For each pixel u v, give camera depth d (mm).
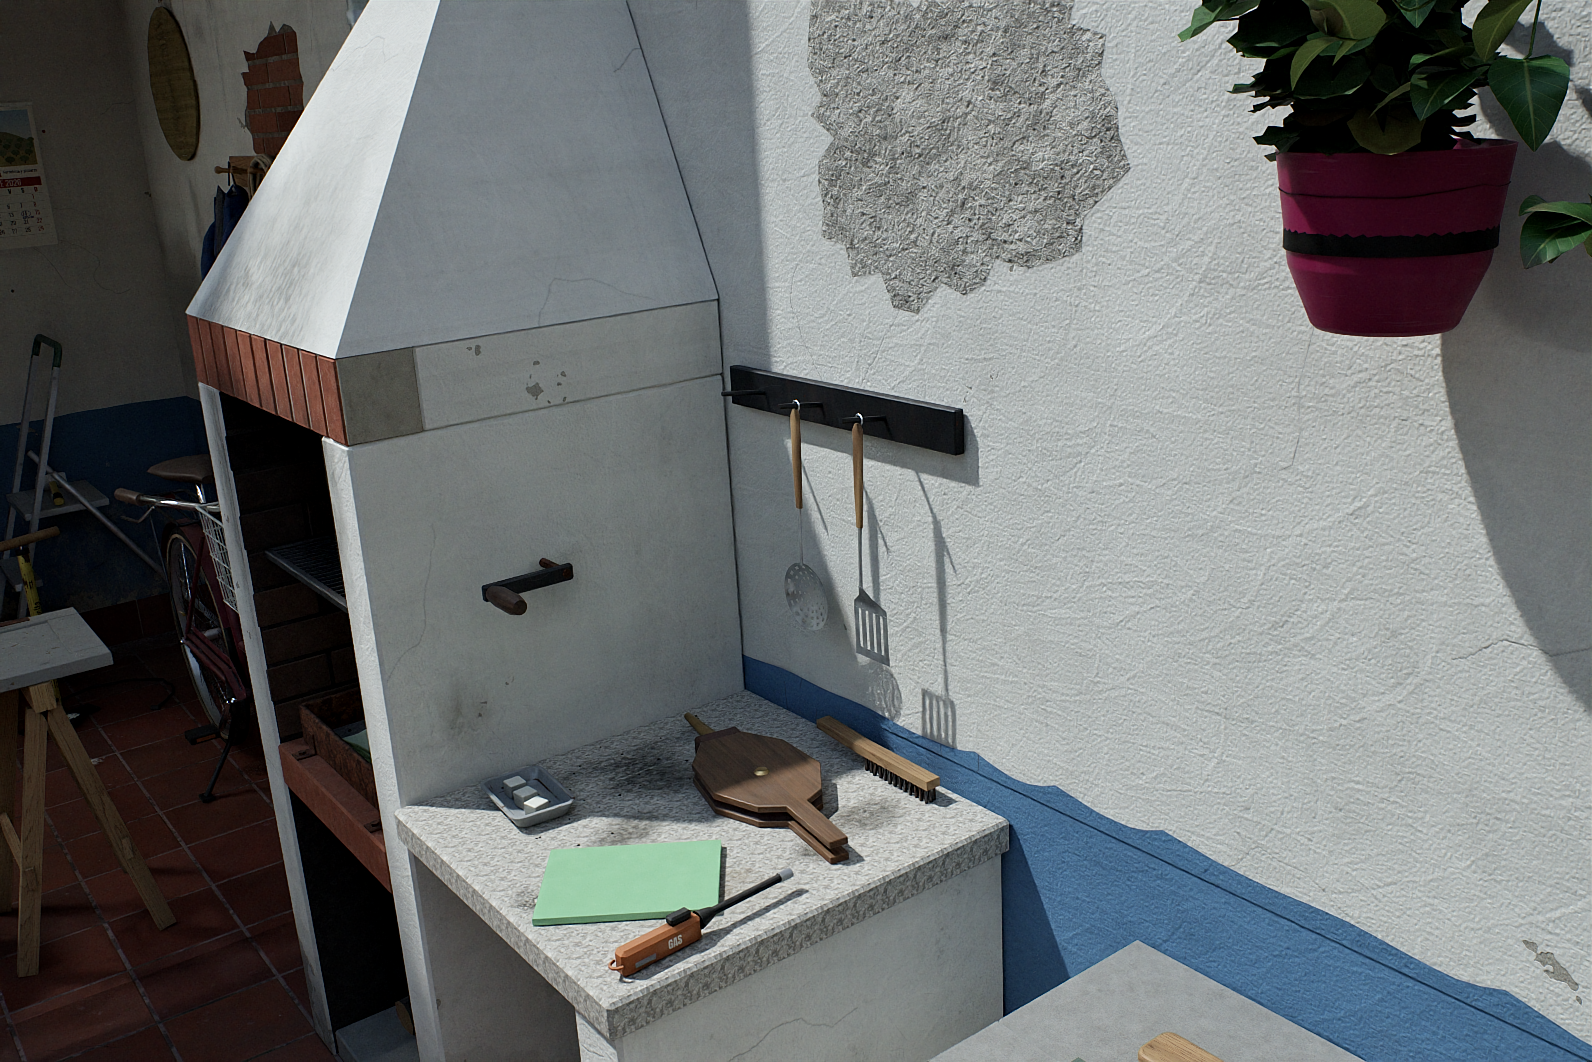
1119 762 1762
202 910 3359
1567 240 917
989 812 1967
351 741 2475
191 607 4015
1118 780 1770
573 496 2153
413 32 2122
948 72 1735
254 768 4088
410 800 2089
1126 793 1764
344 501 1987
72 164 4747
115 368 4955
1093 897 1853
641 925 1746
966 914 1953
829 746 2194
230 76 3942
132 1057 2834
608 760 2191
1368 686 1452
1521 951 1377
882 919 1854
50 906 3411
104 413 4963
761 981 1745
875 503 2040
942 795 2022
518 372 2057
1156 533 1634
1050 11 1588
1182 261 1522
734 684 2413
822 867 1853
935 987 1945
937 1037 1969
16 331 4745
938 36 1735
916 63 1776
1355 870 1514
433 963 2166
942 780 2056
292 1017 2936
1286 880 1592
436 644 2064
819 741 2213
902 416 1919
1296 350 1434
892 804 2005
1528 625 1301
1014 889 1979
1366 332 1188
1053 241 1660
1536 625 1295
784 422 2176
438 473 2014
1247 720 1587
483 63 2105
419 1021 2259
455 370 1998
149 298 4977
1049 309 1691
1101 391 1654
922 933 1906
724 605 2367
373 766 2152
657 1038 1663
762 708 2344
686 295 2208
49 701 3010
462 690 2105
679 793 2073
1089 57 1559
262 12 3620
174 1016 2961
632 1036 1639
